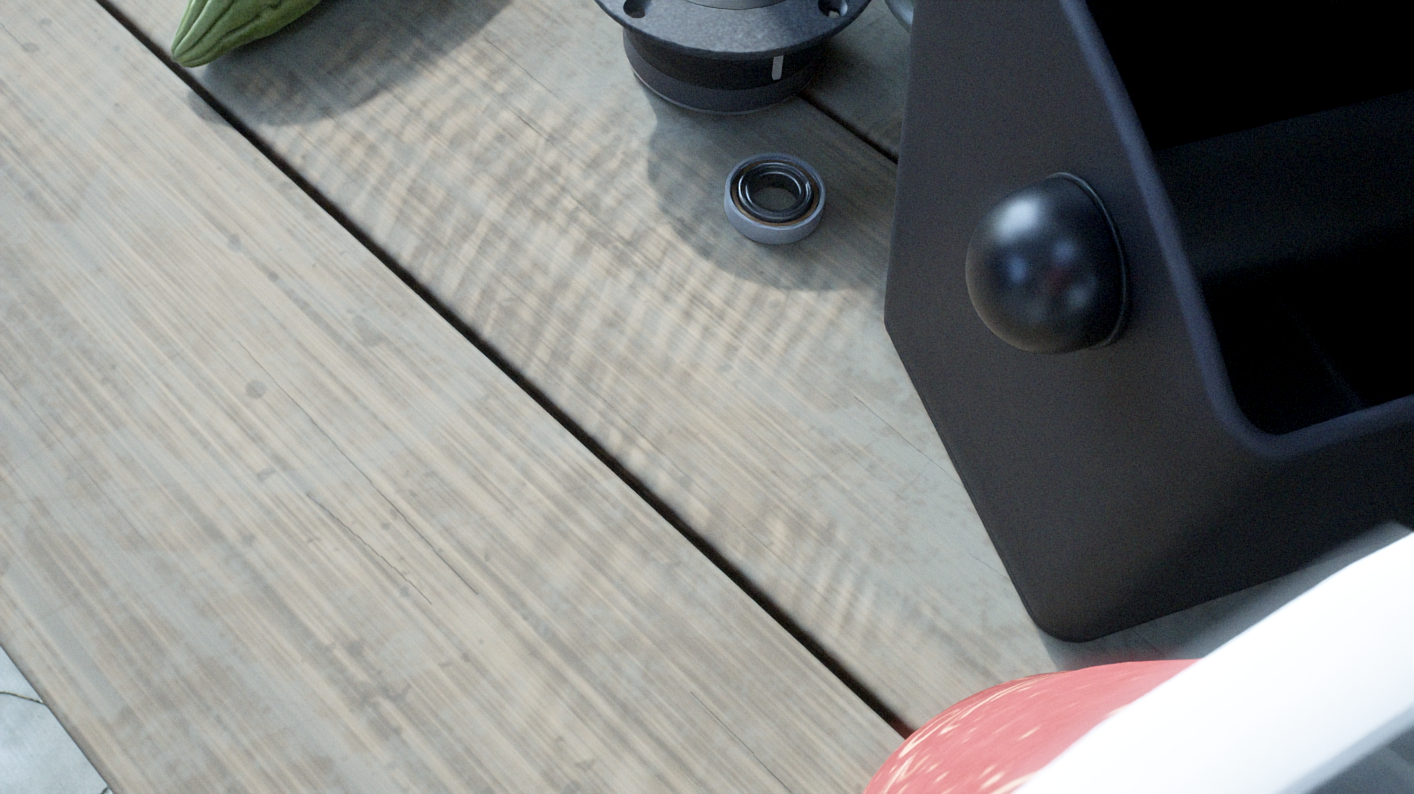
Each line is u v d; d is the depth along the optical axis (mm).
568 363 337
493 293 348
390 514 311
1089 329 207
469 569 304
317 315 342
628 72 396
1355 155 212
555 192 369
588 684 291
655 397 333
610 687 290
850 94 396
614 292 350
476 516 312
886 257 362
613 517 314
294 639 293
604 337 342
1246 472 198
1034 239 202
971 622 303
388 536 308
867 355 343
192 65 381
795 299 352
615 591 303
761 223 358
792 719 289
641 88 393
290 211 360
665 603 302
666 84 383
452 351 338
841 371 340
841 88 398
